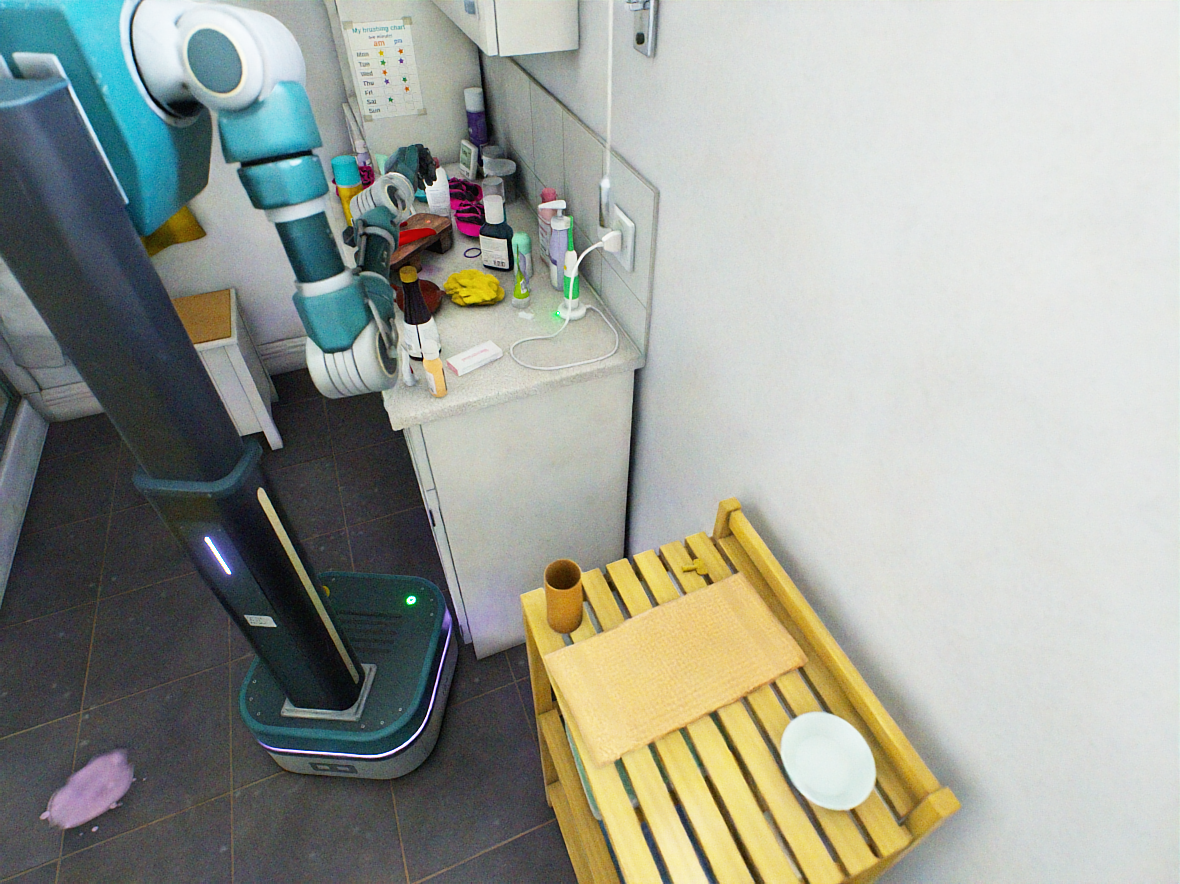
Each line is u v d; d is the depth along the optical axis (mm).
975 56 484
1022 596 570
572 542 1525
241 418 2104
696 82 832
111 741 1534
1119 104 407
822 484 804
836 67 611
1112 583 491
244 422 2118
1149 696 487
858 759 742
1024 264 491
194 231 2039
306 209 748
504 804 1452
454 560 1396
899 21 536
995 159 490
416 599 1540
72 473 2132
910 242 584
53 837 1391
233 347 1938
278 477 2134
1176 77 377
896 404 652
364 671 1387
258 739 1366
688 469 1174
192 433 824
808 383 777
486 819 1430
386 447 2241
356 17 1544
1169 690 472
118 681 1637
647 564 943
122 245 683
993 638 613
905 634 731
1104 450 471
